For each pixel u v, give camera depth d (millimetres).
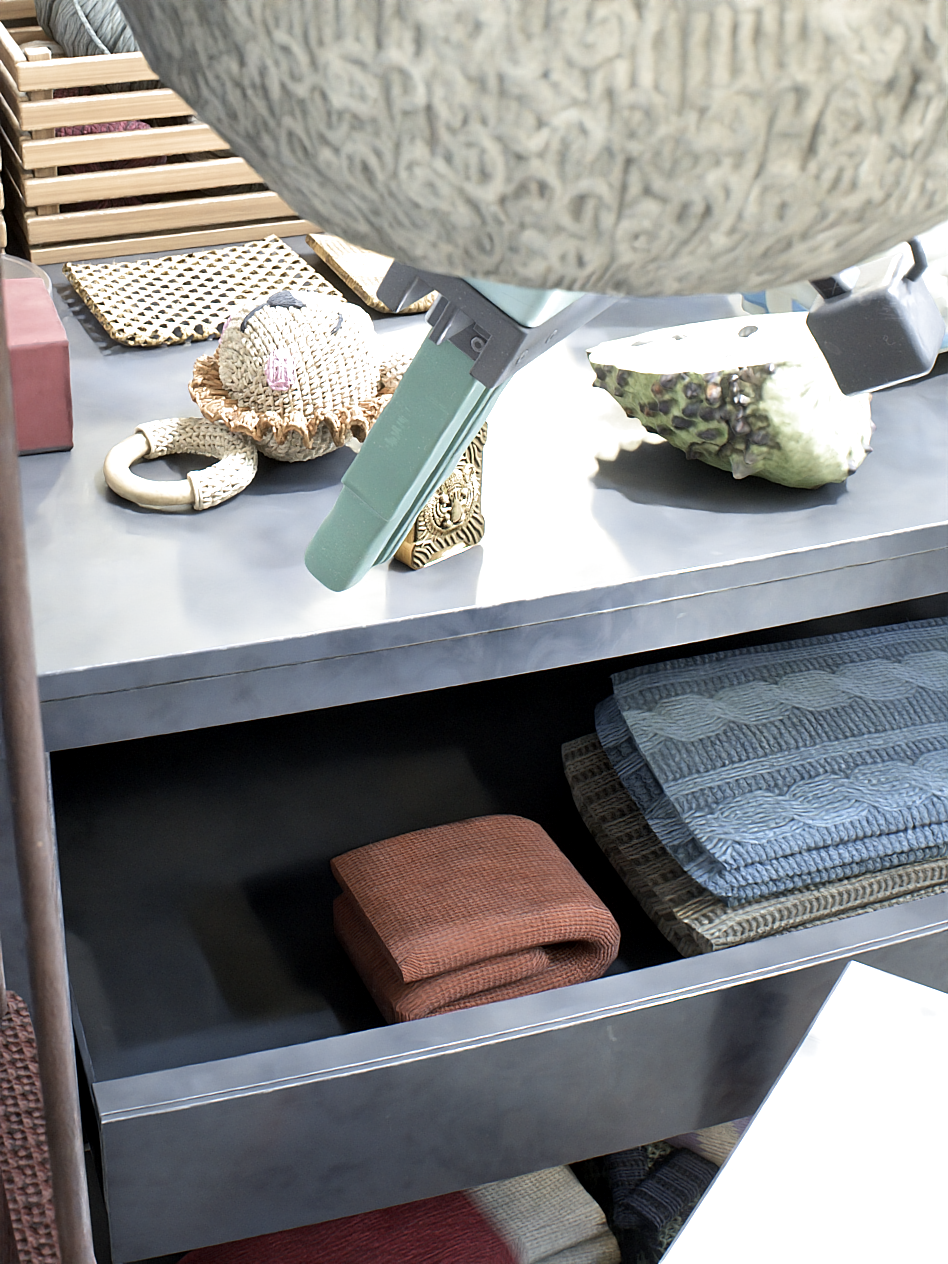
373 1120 700
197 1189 690
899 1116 626
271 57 203
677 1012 722
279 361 719
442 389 477
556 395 802
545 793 941
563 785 947
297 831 919
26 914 233
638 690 897
